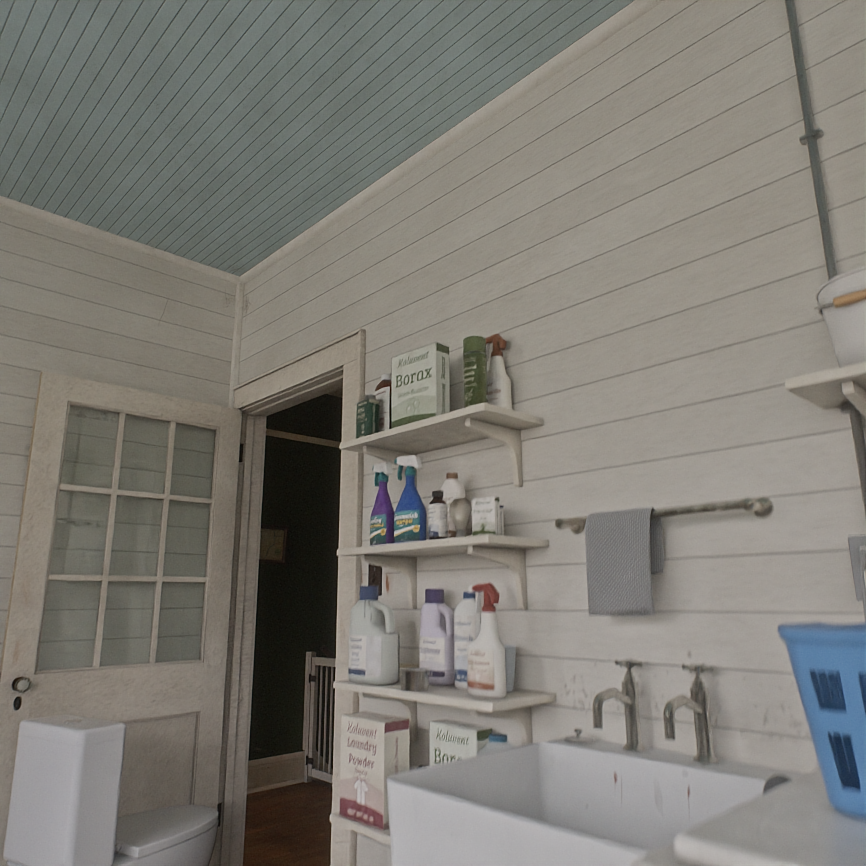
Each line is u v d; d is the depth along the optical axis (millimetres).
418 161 2468
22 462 2616
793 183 1477
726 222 1576
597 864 923
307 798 4195
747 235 1534
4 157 2471
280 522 4843
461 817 1106
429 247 2367
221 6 1849
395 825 1215
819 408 1367
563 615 1730
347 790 1890
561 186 1965
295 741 4624
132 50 1995
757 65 1581
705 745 1364
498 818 1052
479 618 1827
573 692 1674
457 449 2107
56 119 2278
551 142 2021
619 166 1825
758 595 1396
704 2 1712
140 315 3038
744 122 1582
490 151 2213
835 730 771
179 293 3185
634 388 1684
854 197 1382
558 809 1512
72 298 2851
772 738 1335
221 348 3283
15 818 2125
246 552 3123
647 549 1486
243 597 3062
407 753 1864
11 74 2083
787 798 832
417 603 2128
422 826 1167
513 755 1498
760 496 1424
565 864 959
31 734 2165
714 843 681
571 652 1696
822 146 1444
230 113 2255
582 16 1887
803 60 1491
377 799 1800
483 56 2024
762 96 1560
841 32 1453
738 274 1535
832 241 1388
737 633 1414
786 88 1522
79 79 2104
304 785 4491
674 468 1574
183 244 3080
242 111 2246
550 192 1993
